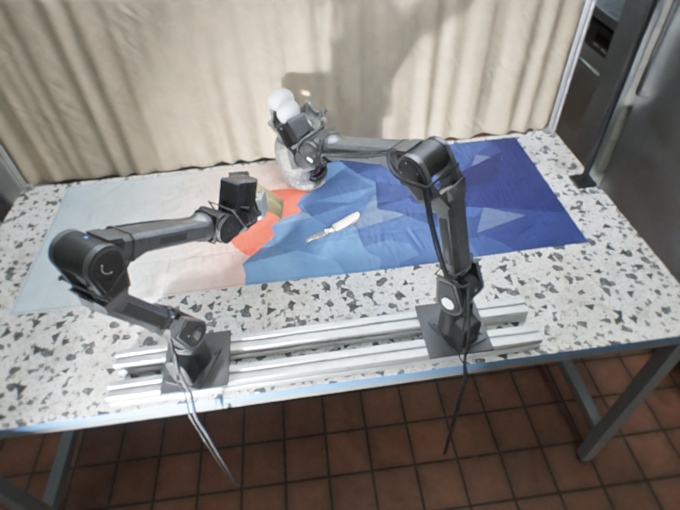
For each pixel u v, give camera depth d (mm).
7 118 1390
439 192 825
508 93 1520
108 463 1709
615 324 1069
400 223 1335
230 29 1282
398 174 819
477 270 919
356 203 1404
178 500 1611
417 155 779
